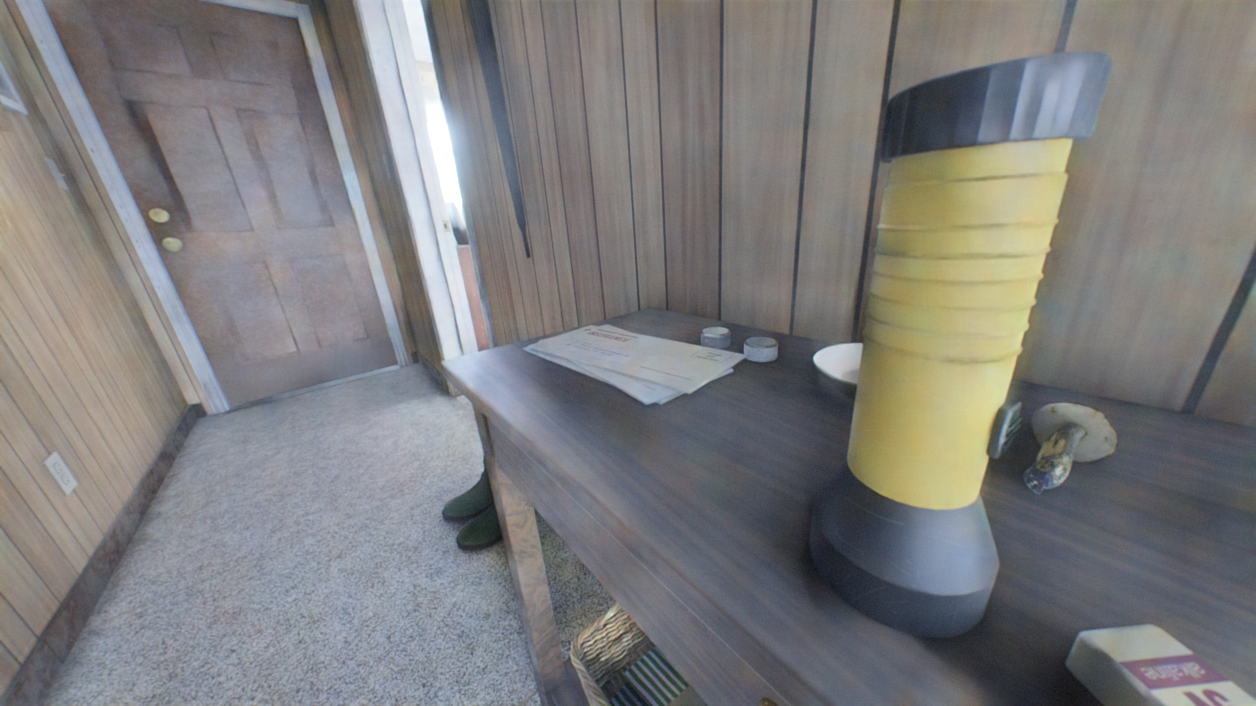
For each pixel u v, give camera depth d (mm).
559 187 831
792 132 437
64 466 1139
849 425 285
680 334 520
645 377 369
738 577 174
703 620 174
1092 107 97
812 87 410
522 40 793
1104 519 191
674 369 383
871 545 147
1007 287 111
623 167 663
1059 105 94
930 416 128
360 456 1703
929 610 140
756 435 280
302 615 1007
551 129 797
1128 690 115
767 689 188
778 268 494
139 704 835
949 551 137
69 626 972
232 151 2053
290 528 1310
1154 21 249
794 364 399
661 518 210
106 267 1779
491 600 1013
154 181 1913
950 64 326
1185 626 143
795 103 427
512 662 867
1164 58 250
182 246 2015
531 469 382
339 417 2077
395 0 1684
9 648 833
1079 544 179
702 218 564
